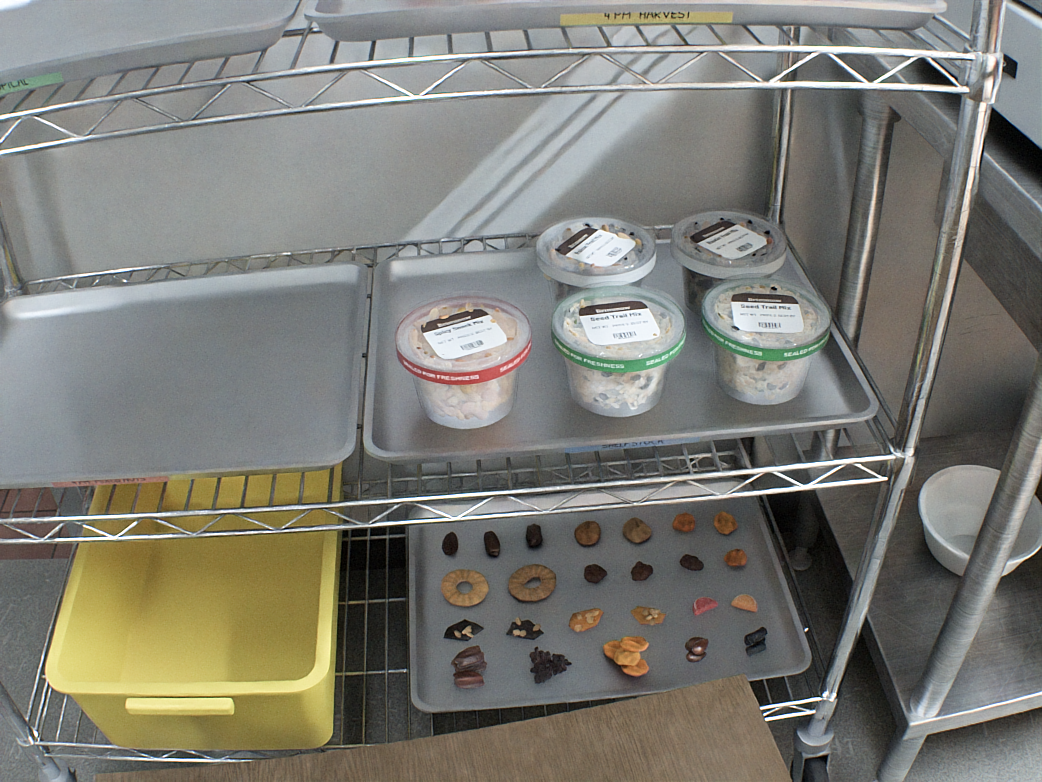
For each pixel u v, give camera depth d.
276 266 1.240
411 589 1.225
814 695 1.116
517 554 1.299
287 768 0.799
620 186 1.220
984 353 1.436
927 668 1.033
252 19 0.707
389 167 1.175
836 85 0.651
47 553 1.600
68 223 1.166
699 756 0.805
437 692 1.124
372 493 1.444
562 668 1.136
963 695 1.082
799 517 1.498
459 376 0.853
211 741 1.036
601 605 1.226
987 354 1.438
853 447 0.882
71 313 1.090
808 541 1.513
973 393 1.483
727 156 1.206
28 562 1.581
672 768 0.797
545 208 1.229
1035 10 0.749
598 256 1.003
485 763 0.807
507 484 1.452
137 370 0.996
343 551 1.550
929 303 0.777
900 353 1.420
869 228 1.182
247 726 1.016
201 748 1.047
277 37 0.643
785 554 1.289
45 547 1.611
